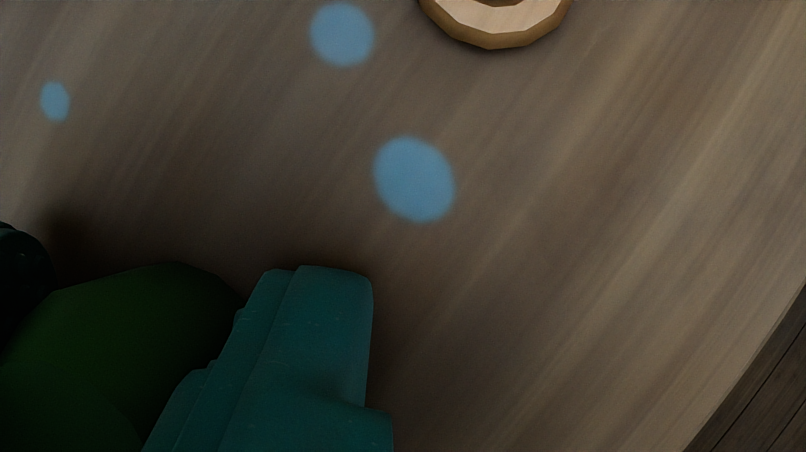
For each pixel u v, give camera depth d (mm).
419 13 75
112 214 80
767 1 74
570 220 79
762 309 80
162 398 52
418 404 83
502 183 78
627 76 76
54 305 56
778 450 1014
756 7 74
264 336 50
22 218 80
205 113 78
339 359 50
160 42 76
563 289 80
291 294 56
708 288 80
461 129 77
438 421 83
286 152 78
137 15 76
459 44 76
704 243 79
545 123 77
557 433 83
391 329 81
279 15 76
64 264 81
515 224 79
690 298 80
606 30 75
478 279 80
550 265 80
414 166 78
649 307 80
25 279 65
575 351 81
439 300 81
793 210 78
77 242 80
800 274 79
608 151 77
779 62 75
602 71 76
